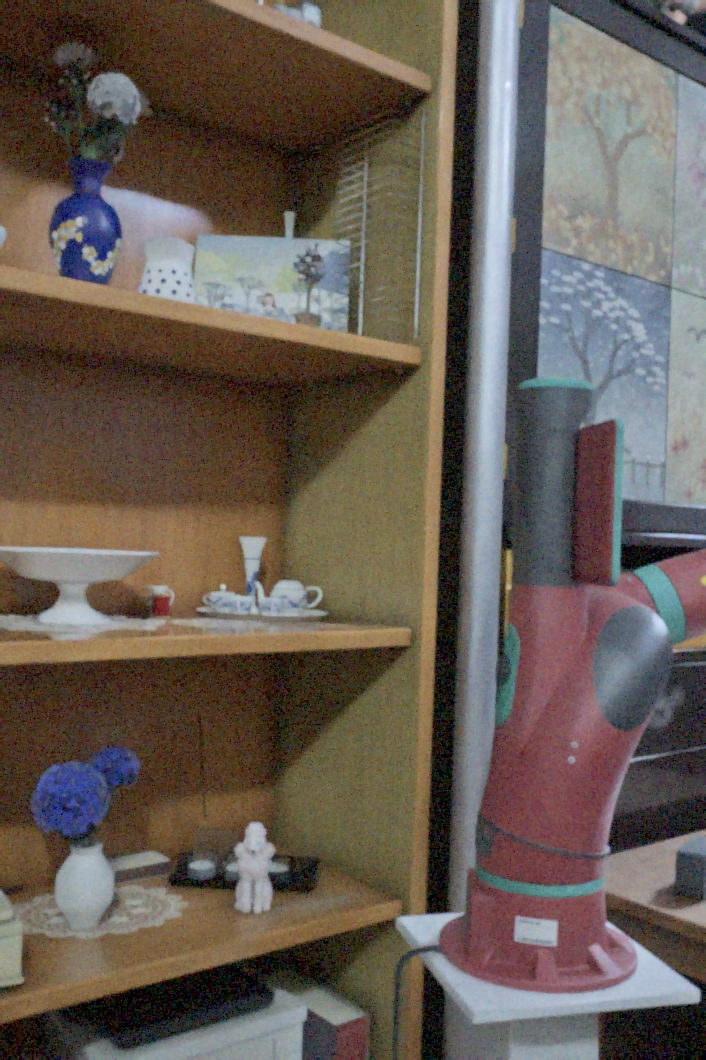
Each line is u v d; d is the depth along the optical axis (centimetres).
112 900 138.6
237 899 137.4
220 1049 131.1
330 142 162.5
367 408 153.0
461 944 107.7
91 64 138.8
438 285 142.7
